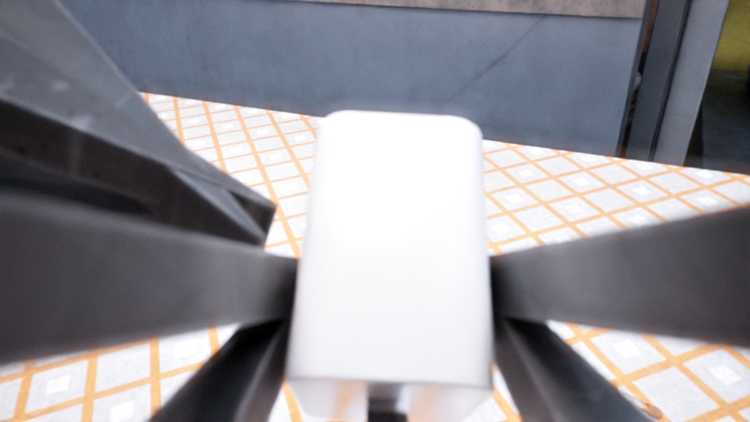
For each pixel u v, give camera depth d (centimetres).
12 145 7.6
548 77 84.5
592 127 85.4
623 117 91.4
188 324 5.1
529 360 7.3
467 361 7.1
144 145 8.4
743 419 32.5
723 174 57.1
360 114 9.0
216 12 105.9
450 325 7.3
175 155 8.8
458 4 84.4
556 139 88.9
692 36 85.7
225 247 5.9
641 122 90.1
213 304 5.6
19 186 9.1
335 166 8.5
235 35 106.6
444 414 9.2
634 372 35.7
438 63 91.2
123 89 9.0
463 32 86.8
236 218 8.8
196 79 116.9
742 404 33.3
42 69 8.0
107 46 123.7
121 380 37.0
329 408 9.2
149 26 115.2
